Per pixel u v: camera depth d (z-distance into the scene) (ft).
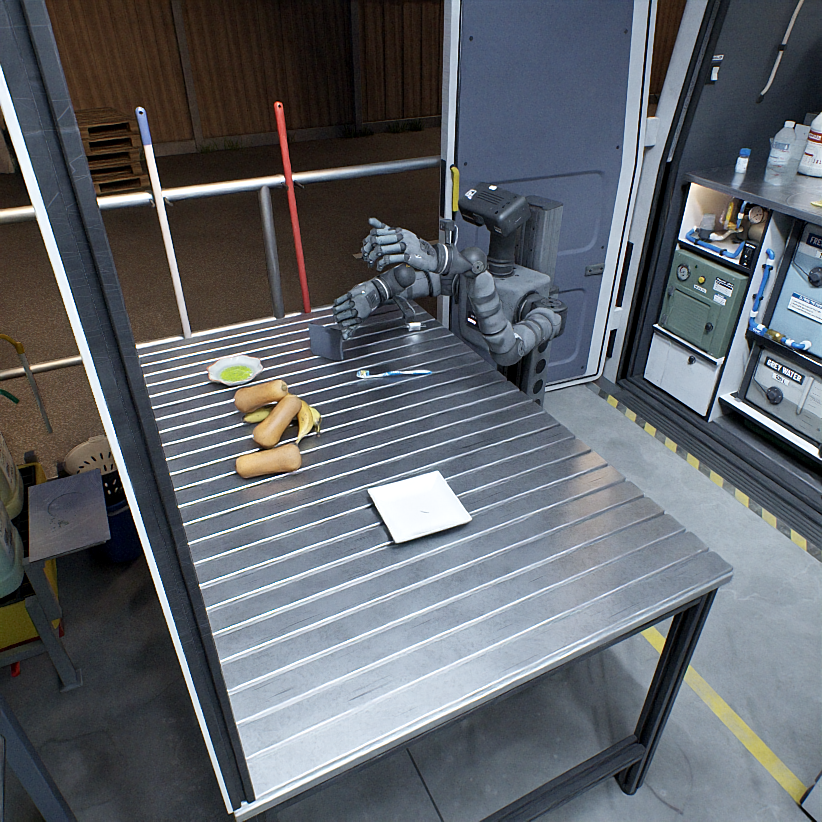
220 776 2.539
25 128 1.233
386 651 3.329
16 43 1.167
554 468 4.522
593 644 3.433
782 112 8.855
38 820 5.052
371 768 5.370
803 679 6.022
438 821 5.038
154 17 27.030
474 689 3.155
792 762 5.401
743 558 7.238
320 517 4.130
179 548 1.893
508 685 3.235
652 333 10.085
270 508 4.199
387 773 5.336
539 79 7.310
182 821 5.043
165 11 27.075
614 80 7.655
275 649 3.341
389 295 5.397
